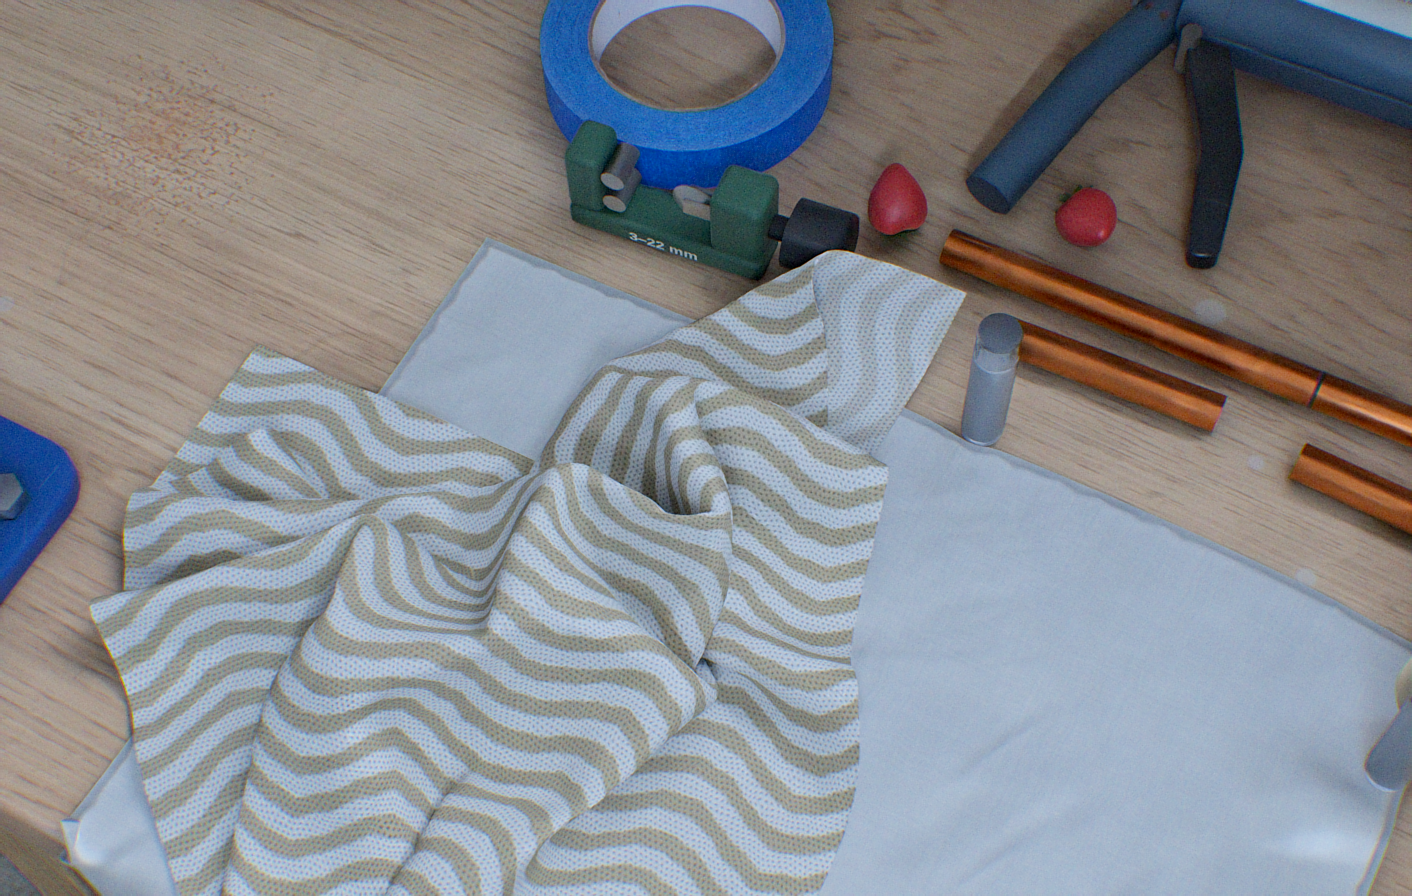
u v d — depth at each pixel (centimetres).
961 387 81.4
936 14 90.4
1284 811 72.4
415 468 79.9
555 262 84.6
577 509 74.3
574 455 78.2
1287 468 79.4
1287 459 79.6
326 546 75.1
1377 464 79.4
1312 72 84.6
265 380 82.0
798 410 80.4
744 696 74.9
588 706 72.1
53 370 82.6
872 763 73.9
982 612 76.6
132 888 72.7
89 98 89.1
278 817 71.8
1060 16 90.2
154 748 74.1
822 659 73.8
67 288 84.5
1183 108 87.7
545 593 70.8
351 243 85.3
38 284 84.6
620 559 74.7
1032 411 80.8
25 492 78.1
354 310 83.7
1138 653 75.7
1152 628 76.2
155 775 73.5
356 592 72.4
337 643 70.9
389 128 88.0
